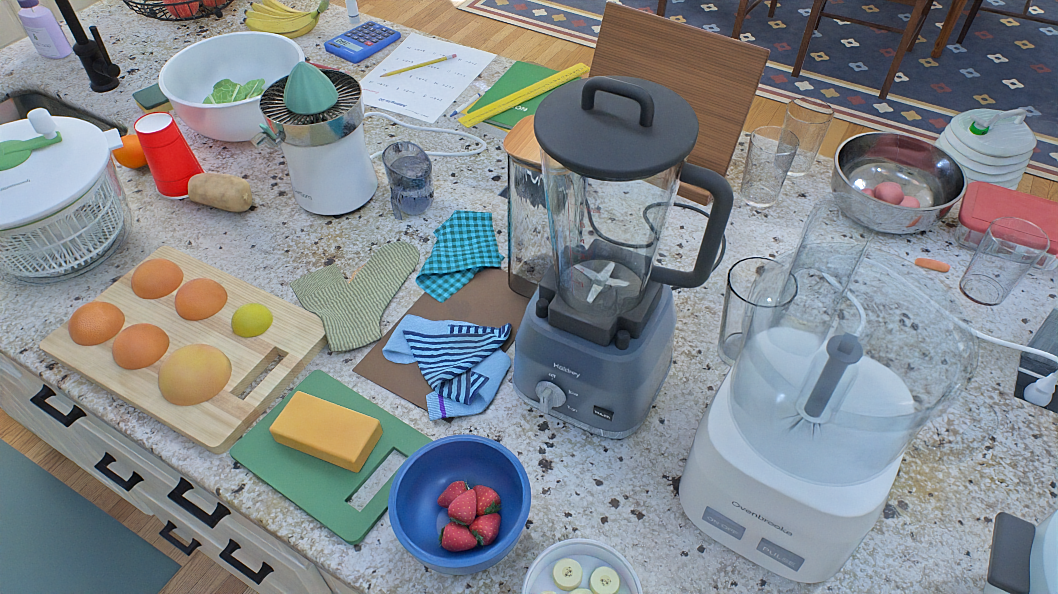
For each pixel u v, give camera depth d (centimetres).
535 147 91.7
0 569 175.0
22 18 151.0
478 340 102.8
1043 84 308.9
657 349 86.7
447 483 87.5
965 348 101.9
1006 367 99.7
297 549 84.4
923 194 120.9
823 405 73.8
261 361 99.9
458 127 138.7
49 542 179.3
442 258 113.0
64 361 100.0
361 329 104.5
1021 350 101.6
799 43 334.0
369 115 141.4
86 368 99.2
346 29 164.4
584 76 318.9
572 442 92.8
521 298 108.9
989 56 324.4
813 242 116.5
